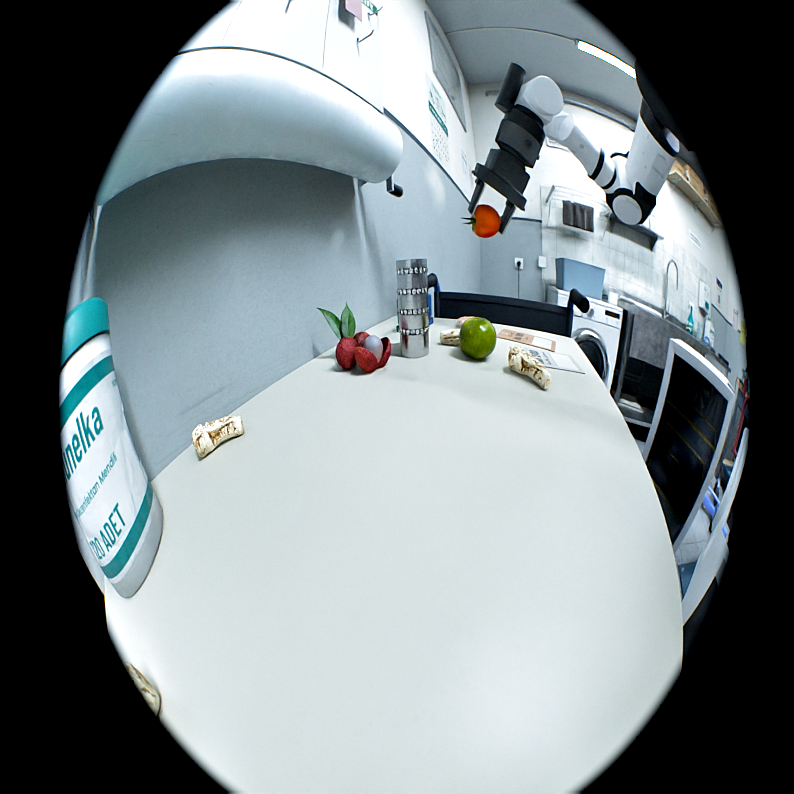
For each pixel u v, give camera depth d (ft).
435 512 0.413
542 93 0.496
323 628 0.244
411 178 1.958
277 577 0.299
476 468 0.493
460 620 0.250
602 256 4.112
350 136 0.694
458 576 0.306
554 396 0.706
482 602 0.265
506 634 0.217
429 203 2.442
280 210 0.853
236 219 0.652
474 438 0.579
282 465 0.537
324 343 1.322
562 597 0.228
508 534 0.349
